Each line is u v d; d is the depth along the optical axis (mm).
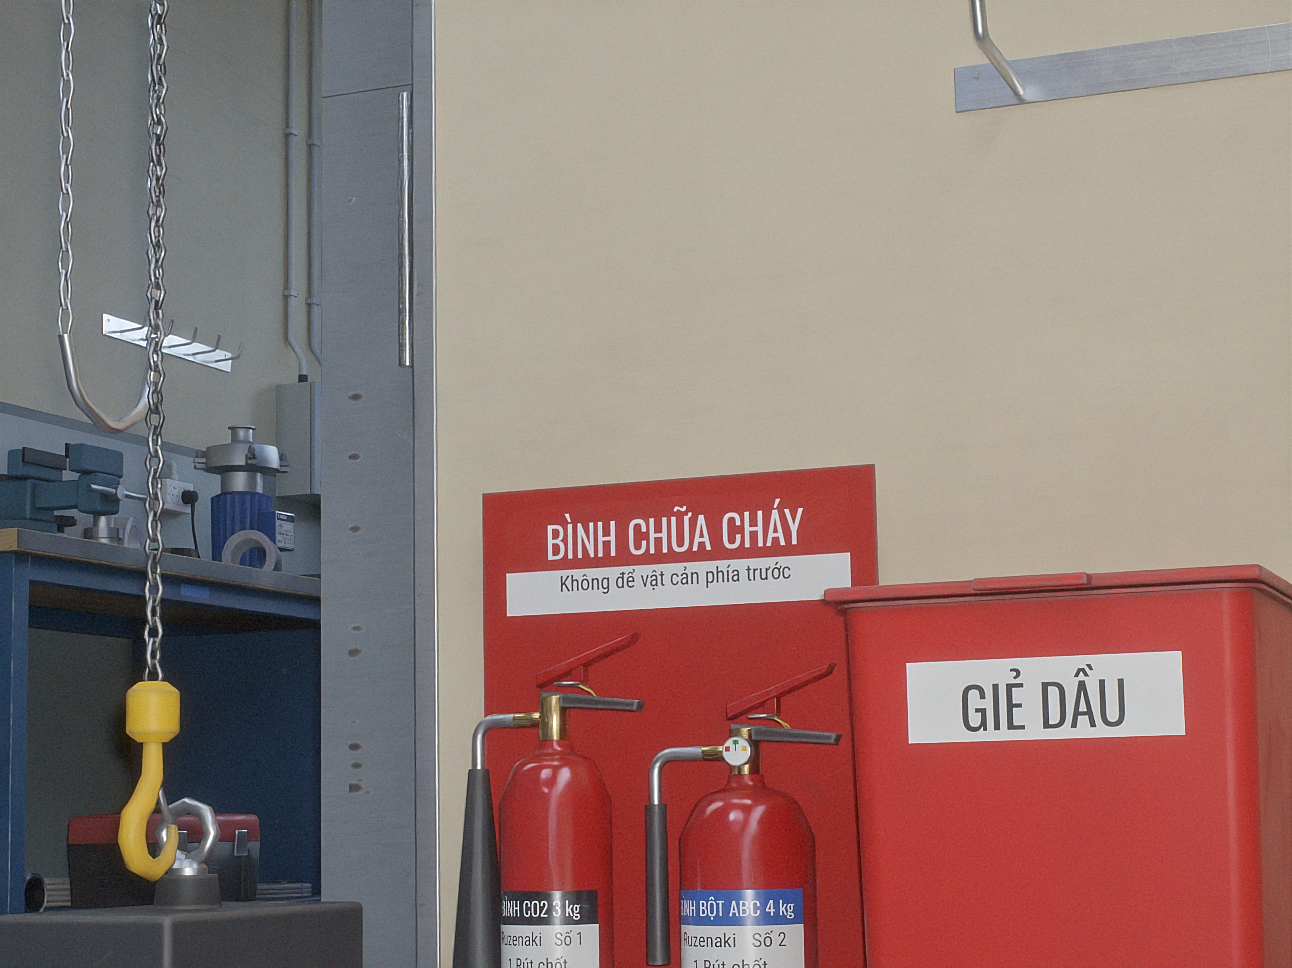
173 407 5921
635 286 2678
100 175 5698
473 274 2759
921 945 2068
